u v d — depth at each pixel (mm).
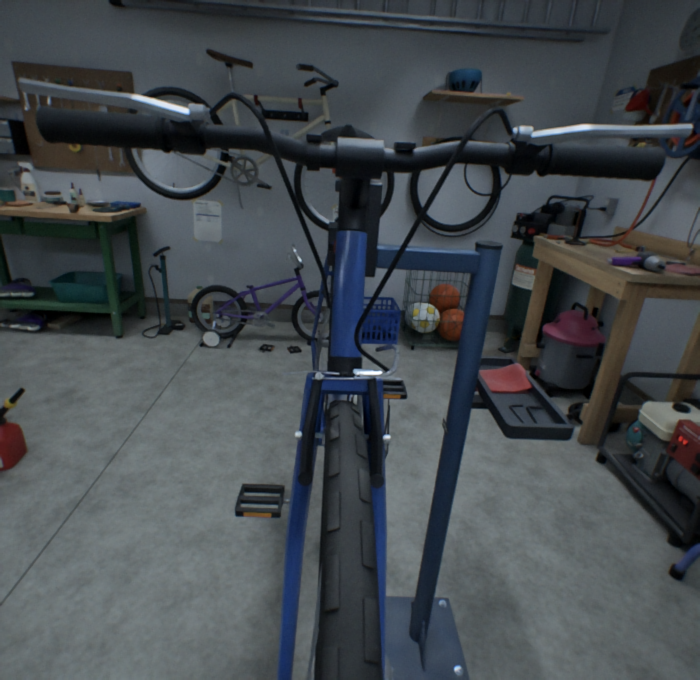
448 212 3330
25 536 1495
